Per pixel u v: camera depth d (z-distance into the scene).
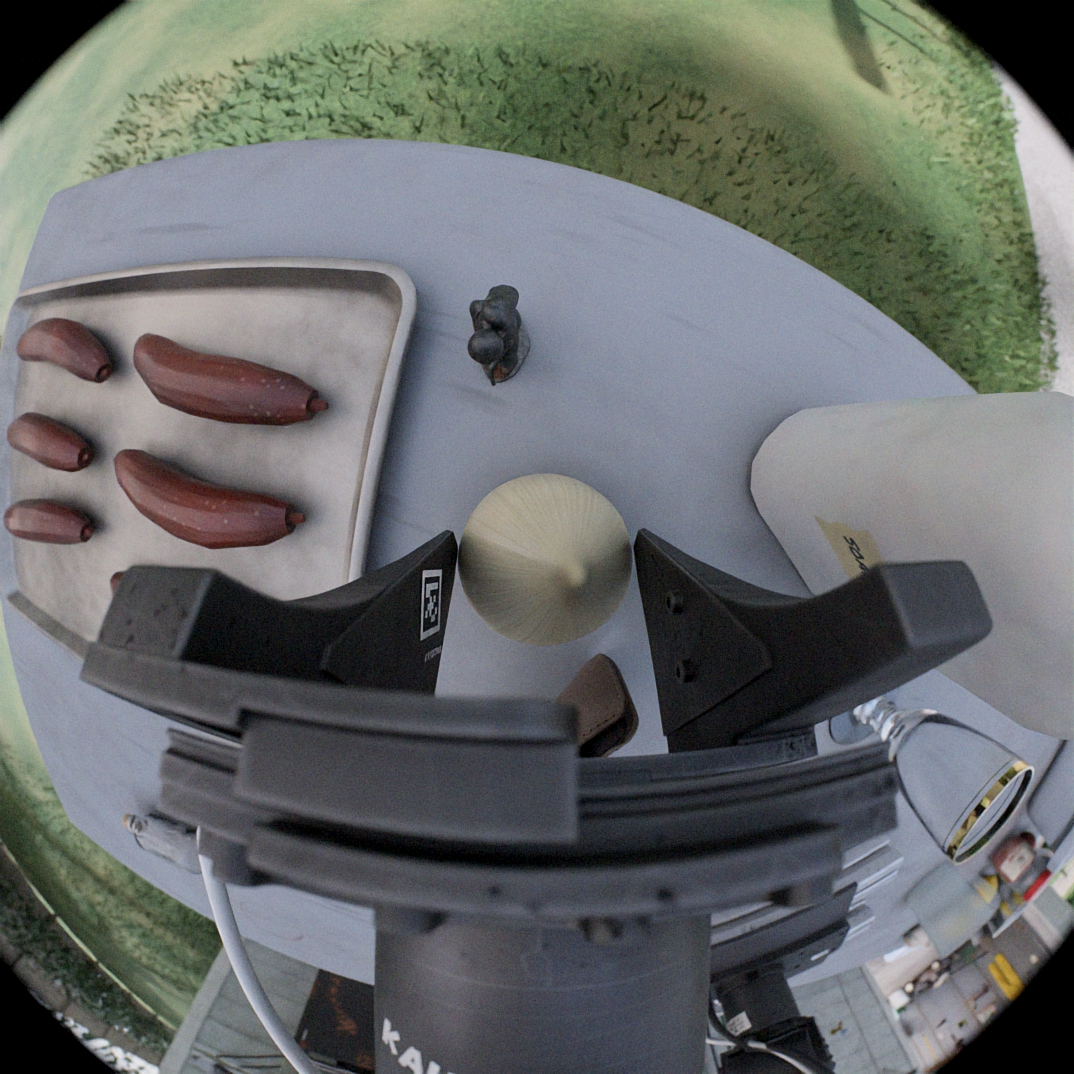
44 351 0.137
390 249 0.164
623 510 0.188
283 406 0.155
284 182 0.153
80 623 0.205
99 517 0.189
